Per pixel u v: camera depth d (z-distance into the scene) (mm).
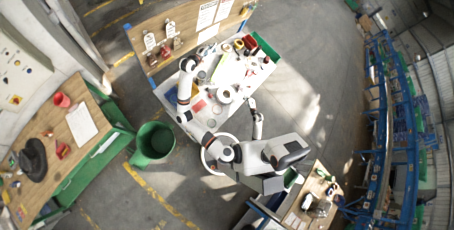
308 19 3860
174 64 1965
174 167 1607
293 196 1242
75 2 1566
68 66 669
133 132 1256
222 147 715
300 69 2877
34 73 370
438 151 3419
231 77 1283
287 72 2695
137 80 1724
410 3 4666
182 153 1687
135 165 1440
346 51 4361
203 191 1634
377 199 1609
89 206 1076
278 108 2366
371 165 2324
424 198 1121
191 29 769
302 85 2751
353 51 4752
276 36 2922
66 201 843
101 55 1608
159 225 1326
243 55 1404
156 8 2123
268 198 1677
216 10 786
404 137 2368
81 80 763
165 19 542
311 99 2739
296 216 1083
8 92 240
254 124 1064
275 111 2327
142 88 1723
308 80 2874
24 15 208
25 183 370
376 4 7080
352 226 2096
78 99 728
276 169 519
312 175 1300
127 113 1577
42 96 566
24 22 227
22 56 260
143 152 1157
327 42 3861
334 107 2994
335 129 2802
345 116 3100
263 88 2371
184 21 658
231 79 1277
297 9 3809
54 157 557
